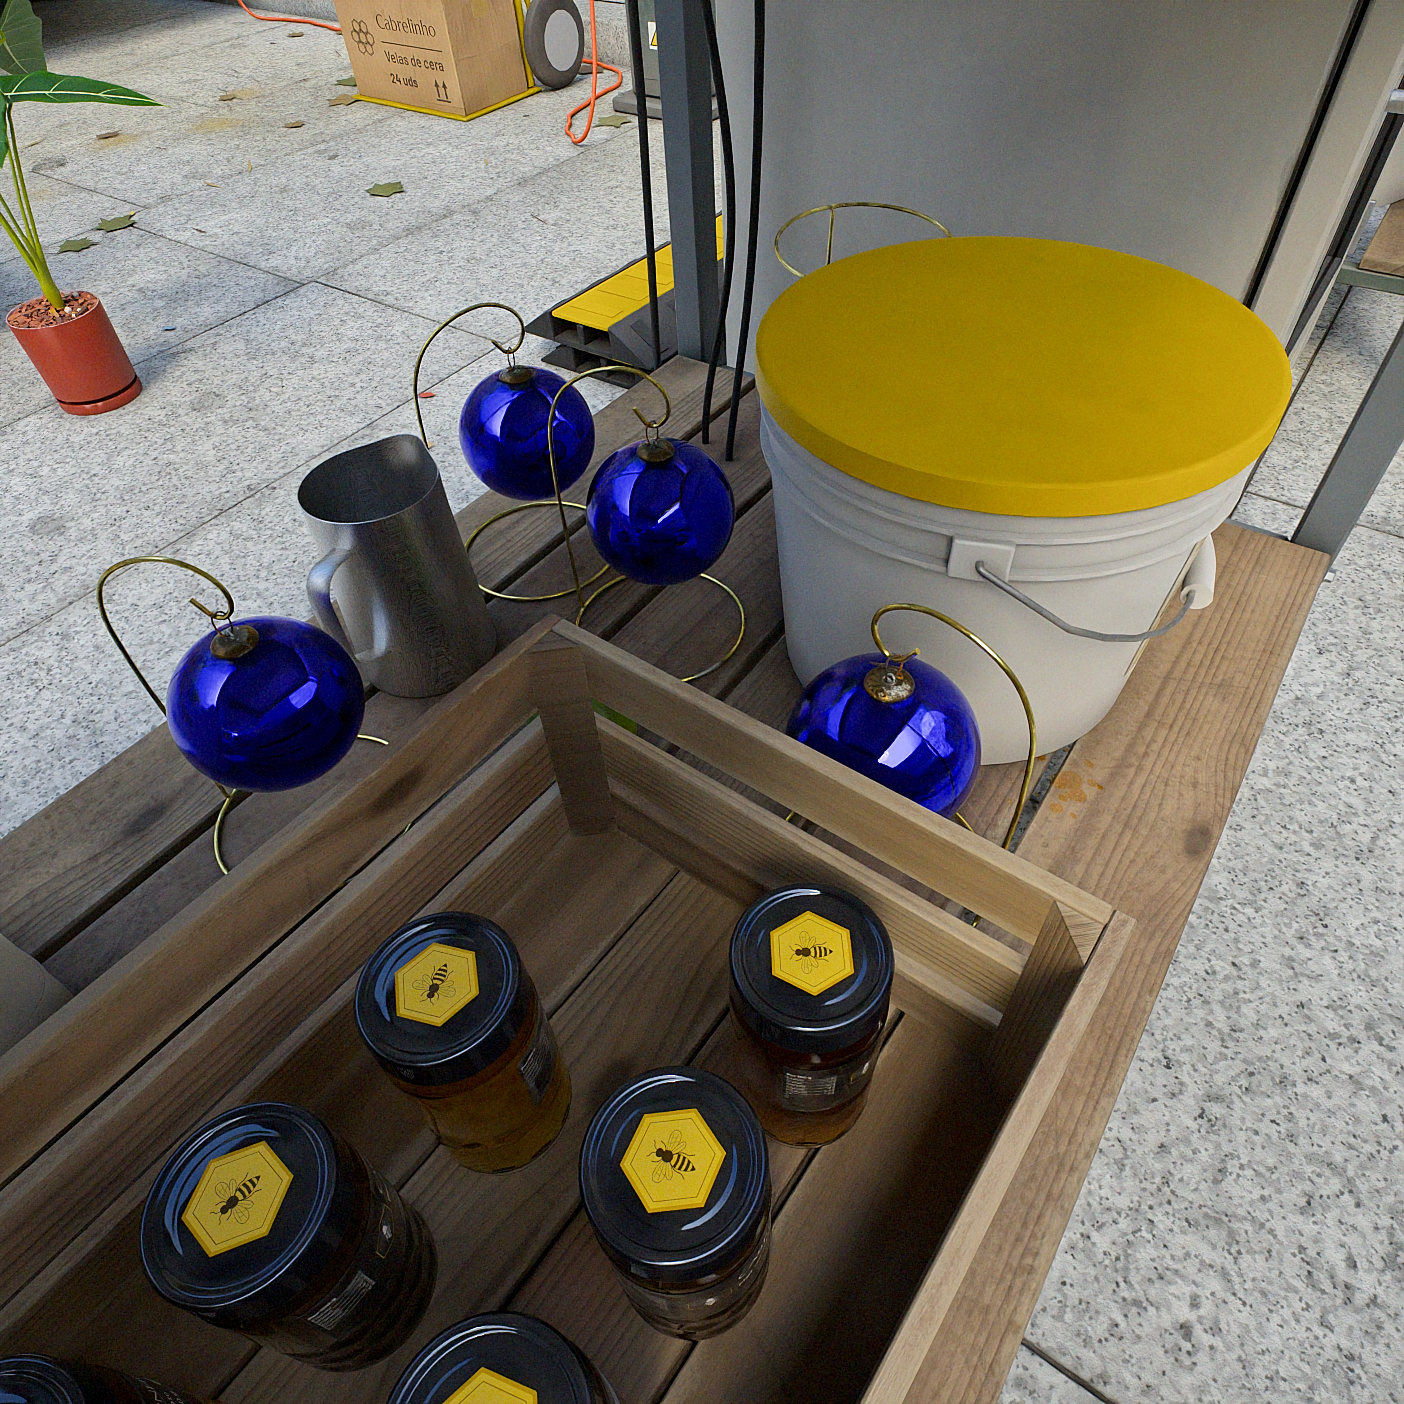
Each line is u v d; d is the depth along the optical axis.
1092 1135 0.454
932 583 0.492
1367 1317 0.566
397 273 1.648
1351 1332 0.562
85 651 1.013
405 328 1.504
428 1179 0.444
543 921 0.534
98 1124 0.365
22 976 0.473
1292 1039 0.681
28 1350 0.385
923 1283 0.270
